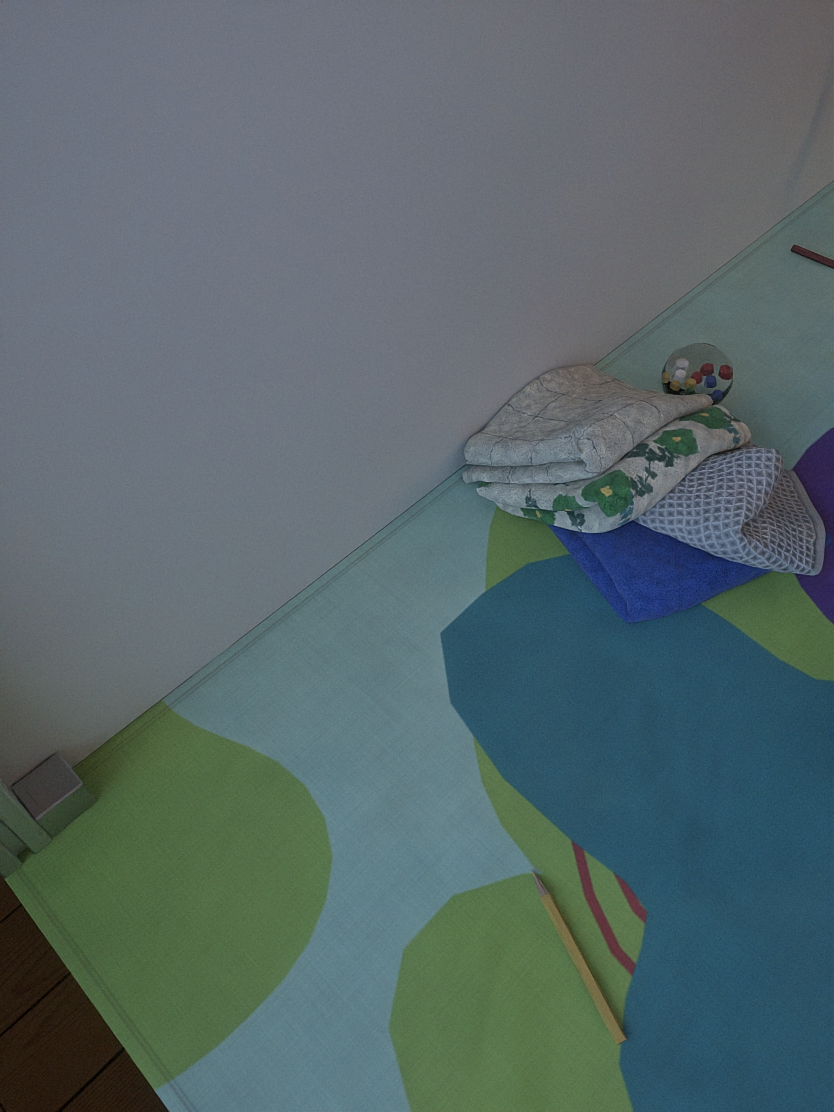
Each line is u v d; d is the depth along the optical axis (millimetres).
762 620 768
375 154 565
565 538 810
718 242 1027
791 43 883
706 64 790
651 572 754
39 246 438
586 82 680
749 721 711
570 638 761
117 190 452
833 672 736
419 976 602
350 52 507
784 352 978
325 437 694
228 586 713
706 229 984
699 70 788
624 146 769
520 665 746
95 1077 1289
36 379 479
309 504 730
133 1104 1260
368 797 679
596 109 709
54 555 560
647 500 762
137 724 721
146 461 571
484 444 835
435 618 777
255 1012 591
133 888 642
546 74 641
